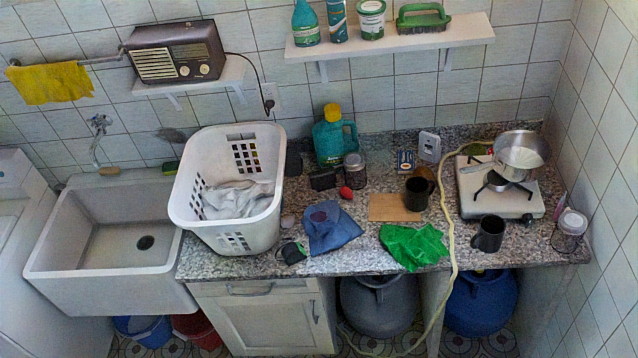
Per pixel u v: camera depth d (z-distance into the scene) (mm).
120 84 1704
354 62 1604
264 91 1693
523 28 1485
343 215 1666
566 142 1555
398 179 1744
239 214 1538
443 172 1735
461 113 1751
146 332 2201
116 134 1891
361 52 1402
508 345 2149
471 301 1963
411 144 1852
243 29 1525
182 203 1533
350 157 1681
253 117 1801
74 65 1562
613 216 1278
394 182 1737
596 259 1395
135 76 1676
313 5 1455
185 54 1431
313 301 1719
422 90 1680
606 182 1305
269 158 1763
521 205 1509
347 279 2138
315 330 1912
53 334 1980
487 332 2038
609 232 1306
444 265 1481
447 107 1733
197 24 1438
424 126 1805
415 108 1742
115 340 2455
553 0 1411
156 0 1458
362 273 1522
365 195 1716
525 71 1604
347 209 1685
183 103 1761
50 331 1963
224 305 1778
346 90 1692
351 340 2276
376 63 1603
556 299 1680
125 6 1476
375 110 1756
